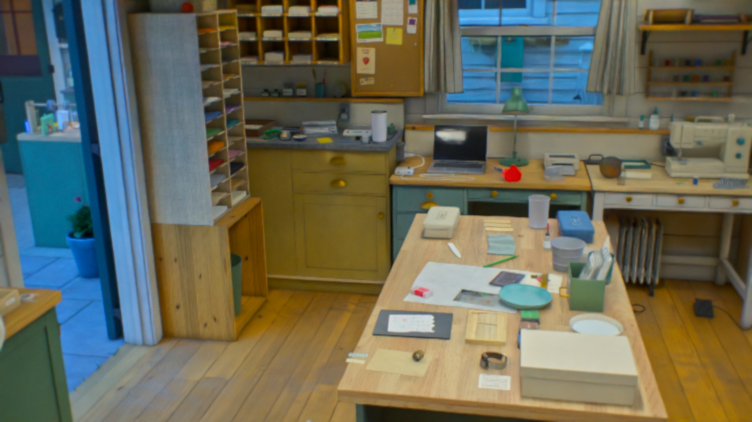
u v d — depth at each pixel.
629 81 4.103
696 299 4.062
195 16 3.336
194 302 3.766
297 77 4.554
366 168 4.090
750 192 3.633
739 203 3.654
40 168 5.036
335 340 3.786
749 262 3.793
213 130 3.670
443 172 4.050
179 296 3.773
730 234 4.288
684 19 3.929
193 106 3.456
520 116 4.339
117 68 3.358
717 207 3.705
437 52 4.313
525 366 1.586
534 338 1.708
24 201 6.346
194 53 3.379
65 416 2.314
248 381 3.411
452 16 4.204
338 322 3.986
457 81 4.269
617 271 2.289
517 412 1.588
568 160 4.058
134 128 3.467
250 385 3.377
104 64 3.349
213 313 3.765
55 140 4.948
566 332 1.734
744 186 3.696
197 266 3.702
